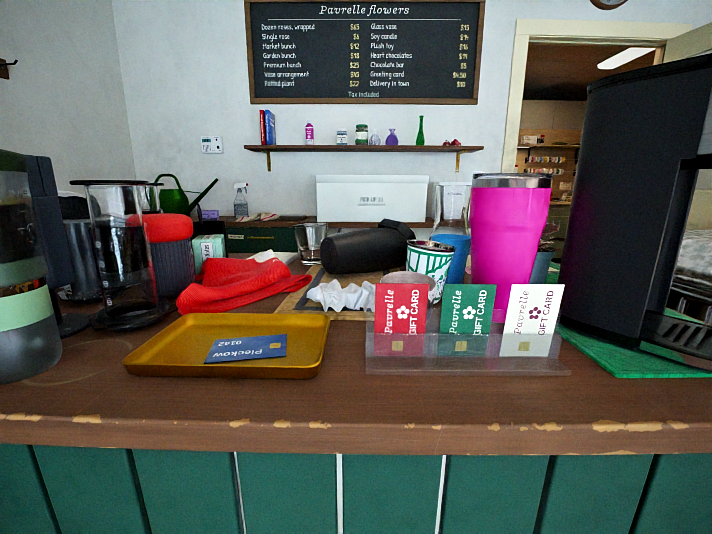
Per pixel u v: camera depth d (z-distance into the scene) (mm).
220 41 1989
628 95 328
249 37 1962
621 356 346
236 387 298
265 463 307
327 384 304
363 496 315
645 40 1963
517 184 379
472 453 257
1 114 1342
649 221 328
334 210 1895
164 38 1987
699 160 296
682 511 318
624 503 315
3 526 335
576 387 299
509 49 1981
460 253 539
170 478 313
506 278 418
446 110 2075
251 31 1962
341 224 1891
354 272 647
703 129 287
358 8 1925
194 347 363
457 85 2025
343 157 2156
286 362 334
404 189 1867
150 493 319
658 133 313
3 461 312
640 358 342
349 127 2108
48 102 1554
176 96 2071
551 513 319
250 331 405
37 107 1499
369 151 2118
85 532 334
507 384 304
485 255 424
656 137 315
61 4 1602
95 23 1822
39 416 256
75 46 1696
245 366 302
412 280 444
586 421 254
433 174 2176
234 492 319
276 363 332
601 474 306
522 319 328
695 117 290
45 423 256
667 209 315
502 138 2113
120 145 2049
